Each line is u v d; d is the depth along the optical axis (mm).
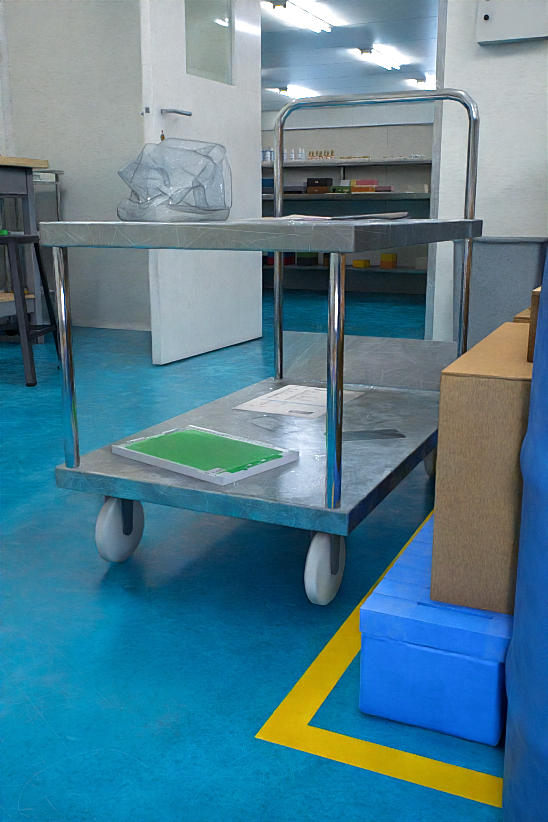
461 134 3670
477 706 998
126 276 4568
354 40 10322
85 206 4583
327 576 1339
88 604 1370
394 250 6652
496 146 3620
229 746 1005
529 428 580
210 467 1405
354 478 1384
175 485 1350
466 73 3607
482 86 3591
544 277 557
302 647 1235
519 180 3610
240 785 937
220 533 1674
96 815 890
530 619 562
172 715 1067
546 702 537
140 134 4343
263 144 6925
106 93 4375
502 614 1020
